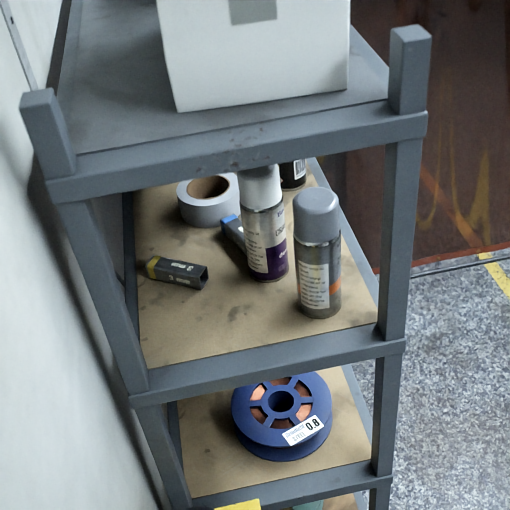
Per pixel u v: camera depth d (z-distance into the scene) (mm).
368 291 951
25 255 602
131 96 737
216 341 905
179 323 941
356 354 875
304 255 843
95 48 868
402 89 622
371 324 902
